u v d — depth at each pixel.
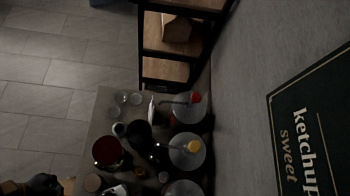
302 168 0.350
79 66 2.075
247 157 0.568
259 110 0.538
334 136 0.298
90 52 2.154
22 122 1.793
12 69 1.977
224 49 0.878
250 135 0.568
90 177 0.788
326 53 0.348
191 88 1.502
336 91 0.304
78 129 1.826
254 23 0.628
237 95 0.687
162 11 0.858
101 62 2.123
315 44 0.375
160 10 0.854
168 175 0.879
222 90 0.840
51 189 0.625
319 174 0.315
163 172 0.876
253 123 0.560
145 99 1.042
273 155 0.432
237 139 0.645
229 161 0.683
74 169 1.694
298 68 0.411
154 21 1.247
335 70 0.310
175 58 1.182
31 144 1.731
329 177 0.298
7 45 2.073
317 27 0.375
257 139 0.529
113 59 2.154
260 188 0.488
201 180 0.896
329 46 0.344
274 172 0.445
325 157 0.309
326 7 0.361
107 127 0.963
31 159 1.686
